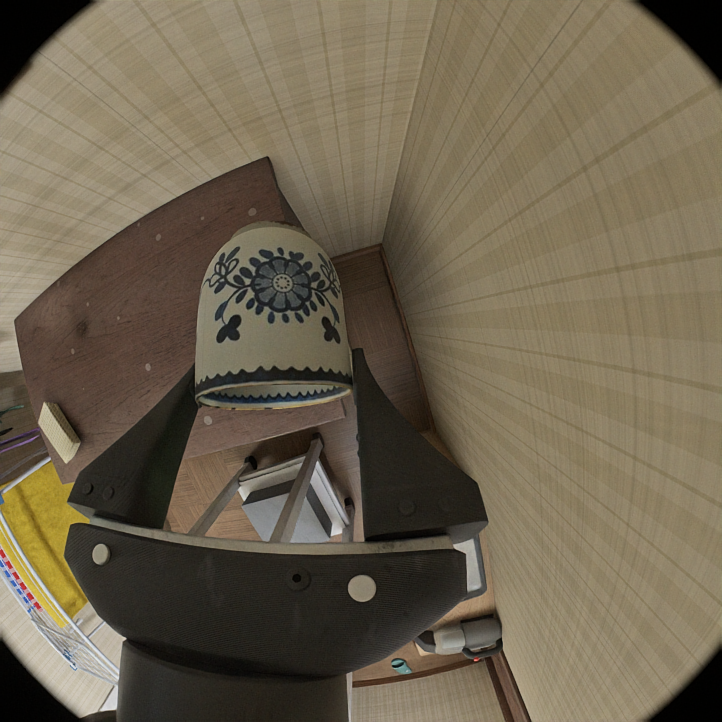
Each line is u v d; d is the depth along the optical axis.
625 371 0.155
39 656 0.352
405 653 1.463
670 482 0.120
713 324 0.080
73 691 0.369
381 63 0.233
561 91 0.111
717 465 0.083
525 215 0.215
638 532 0.150
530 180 0.188
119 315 0.388
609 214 0.128
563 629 0.279
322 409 0.408
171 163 0.290
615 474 0.180
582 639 0.223
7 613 0.343
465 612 0.748
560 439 0.263
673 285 0.100
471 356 0.492
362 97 0.291
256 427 0.411
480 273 0.352
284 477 1.037
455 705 1.141
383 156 0.463
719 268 0.069
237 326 0.091
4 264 0.238
